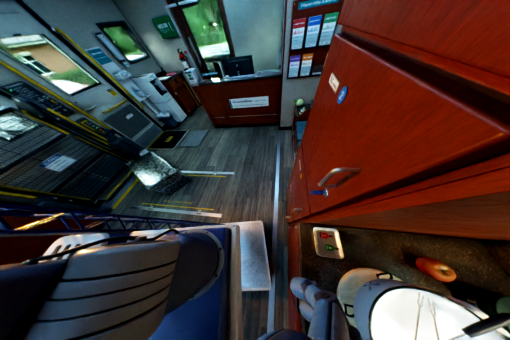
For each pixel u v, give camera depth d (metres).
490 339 0.246
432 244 0.430
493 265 0.382
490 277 0.369
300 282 0.094
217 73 1.741
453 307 0.279
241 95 1.916
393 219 0.225
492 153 0.081
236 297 0.265
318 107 0.408
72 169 1.557
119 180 1.948
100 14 1.812
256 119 2.316
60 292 0.117
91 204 1.810
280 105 1.875
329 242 0.469
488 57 0.076
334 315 0.057
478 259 0.394
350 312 0.352
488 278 0.368
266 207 1.452
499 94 0.083
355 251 0.446
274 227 1.307
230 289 0.273
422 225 0.259
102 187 1.841
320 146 0.370
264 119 2.290
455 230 0.281
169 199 1.696
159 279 0.152
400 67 0.135
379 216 0.210
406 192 0.140
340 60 0.269
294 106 1.871
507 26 0.070
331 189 0.282
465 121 0.084
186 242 0.237
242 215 1.430
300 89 1.638
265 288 0.907
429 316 0.298
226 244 0.311
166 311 0.182
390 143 0.139
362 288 0.326
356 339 0.060
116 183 1.916
